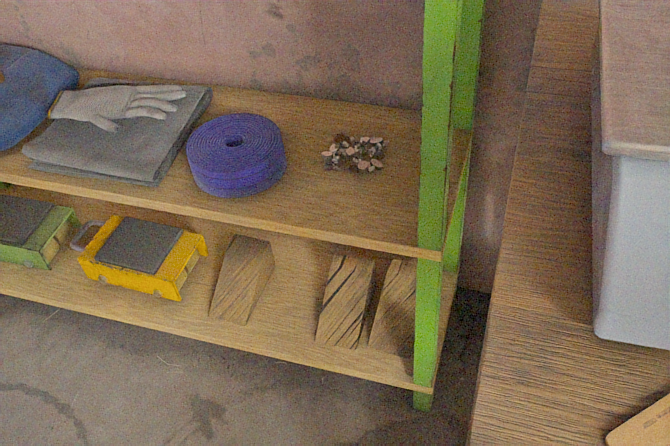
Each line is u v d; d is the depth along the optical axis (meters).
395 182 1.056
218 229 1.563
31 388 1.406
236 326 1.363
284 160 1.076
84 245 1.555
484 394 0.408
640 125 0.418
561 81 0.632
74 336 1.494
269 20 1.145
